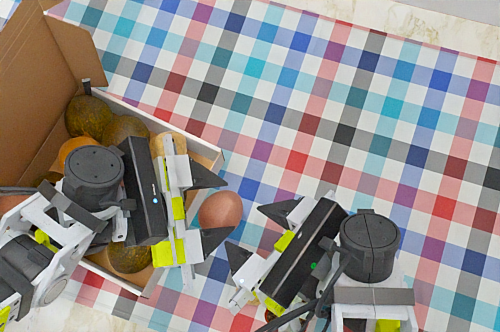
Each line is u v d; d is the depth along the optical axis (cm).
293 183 97.0
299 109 100.4
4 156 82.3
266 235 94.9
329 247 61.9
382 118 99.3
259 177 97.5
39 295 63.3
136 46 104.7
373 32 103.5
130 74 103.4
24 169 91.9
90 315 92.8
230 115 100.6
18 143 84.4
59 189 67.2
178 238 74.6
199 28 105.2
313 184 96.8
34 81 78.8
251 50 103.7
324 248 62.6
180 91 102.2
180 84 102.5
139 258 87.4
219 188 97.3
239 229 95.3
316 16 104.8
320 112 100.1
